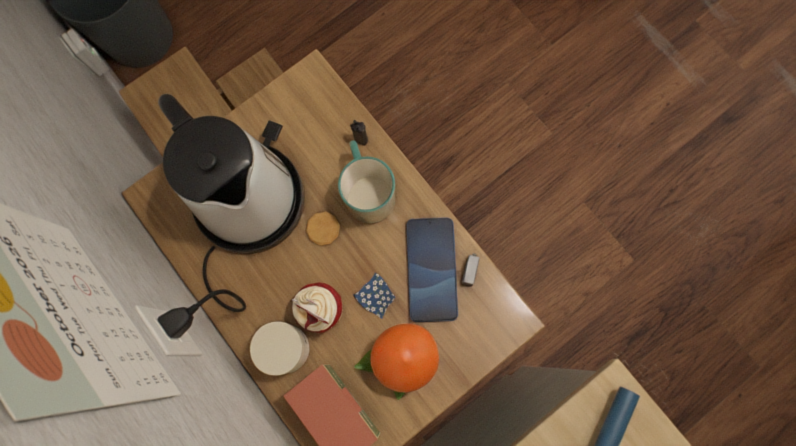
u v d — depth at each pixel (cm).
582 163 193.8
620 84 198.6
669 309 184.3
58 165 84.5
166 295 87.8
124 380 54.9
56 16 185.6
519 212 191.3
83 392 47.2
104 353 55.0
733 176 191.7
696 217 189.5
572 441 92.4
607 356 182.1
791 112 195.2
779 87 197.0
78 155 97.6
